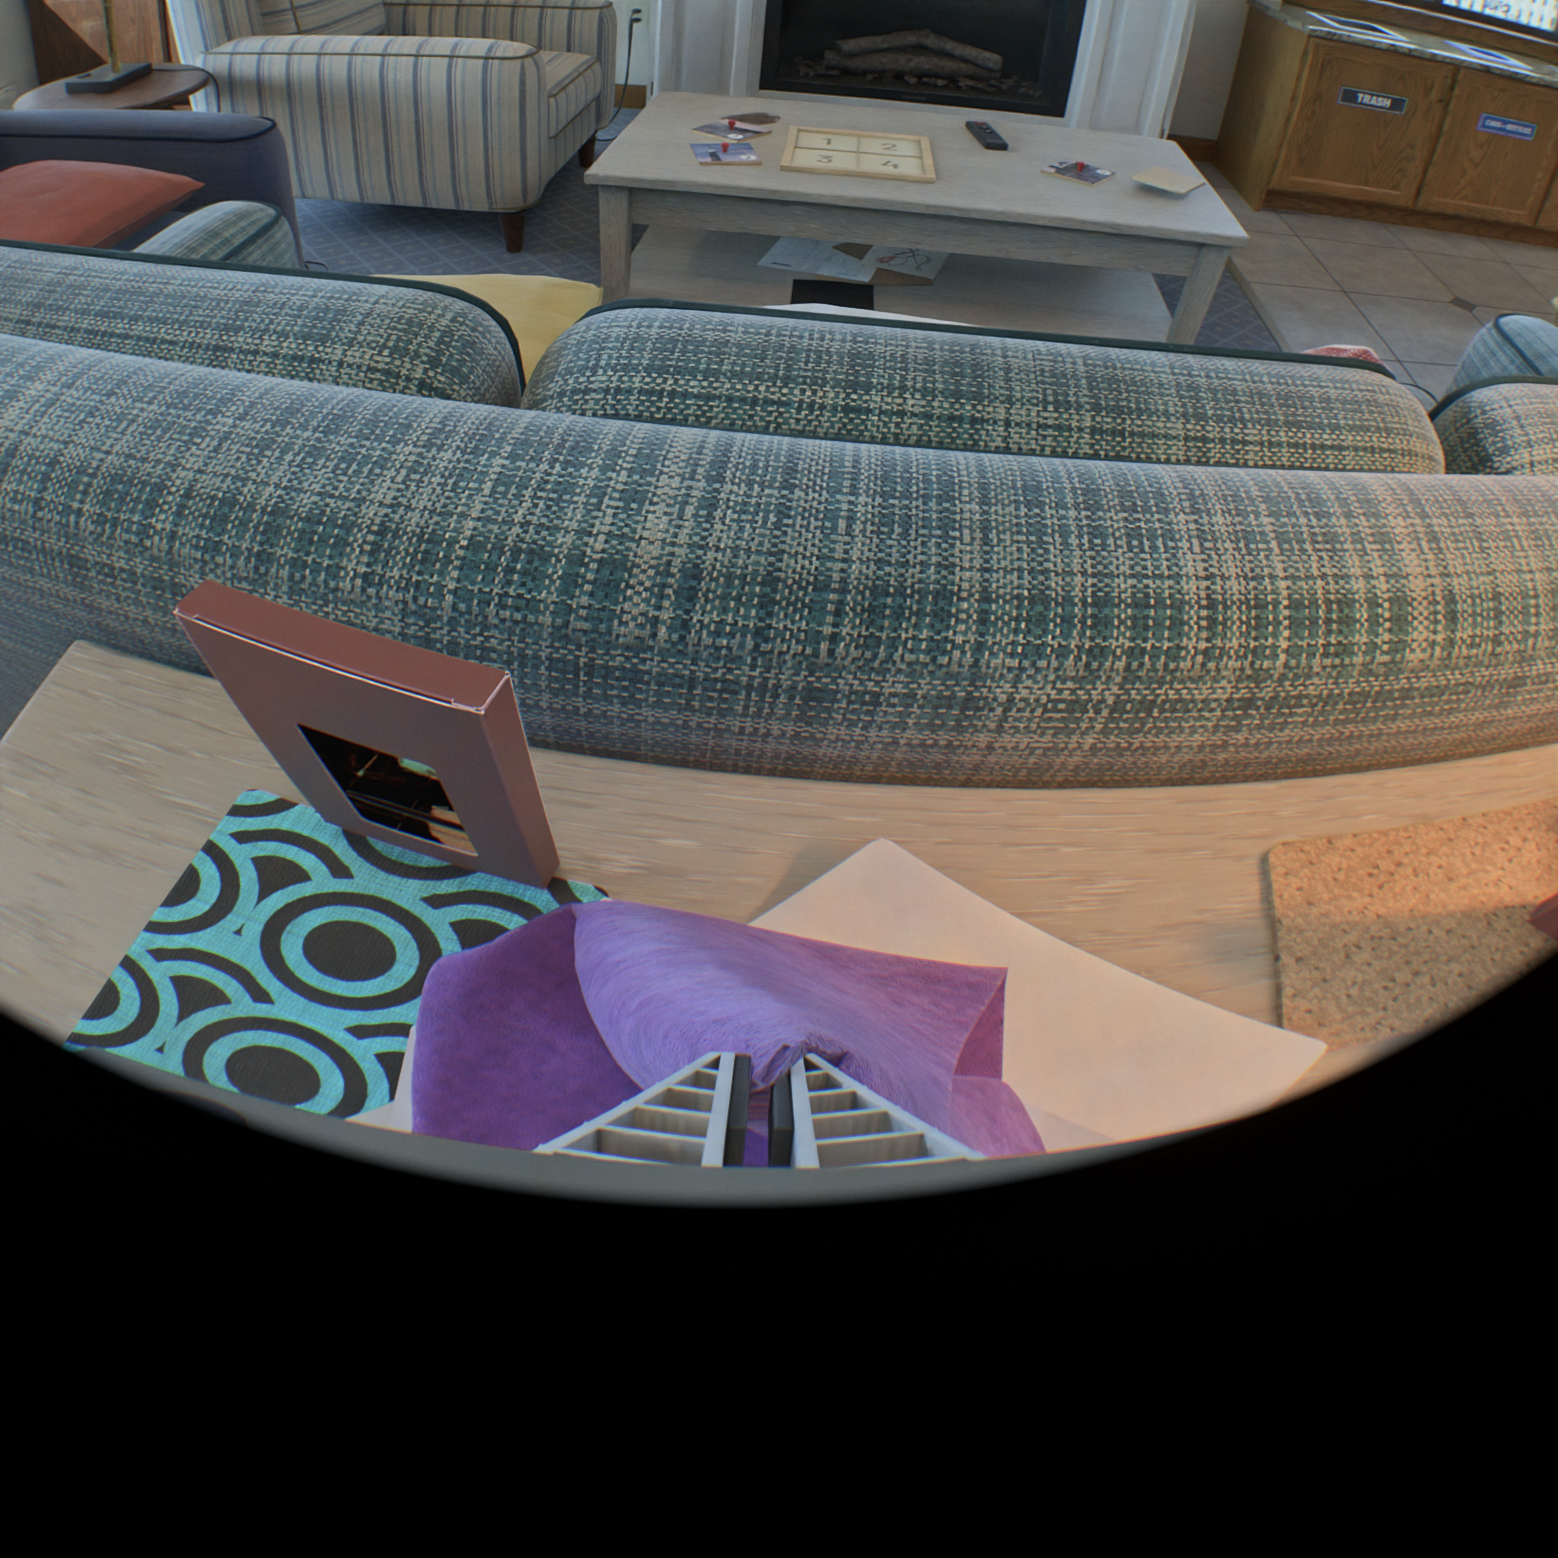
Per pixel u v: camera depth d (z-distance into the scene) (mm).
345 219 2539
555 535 373
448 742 214
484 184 2233
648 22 3362
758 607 352
